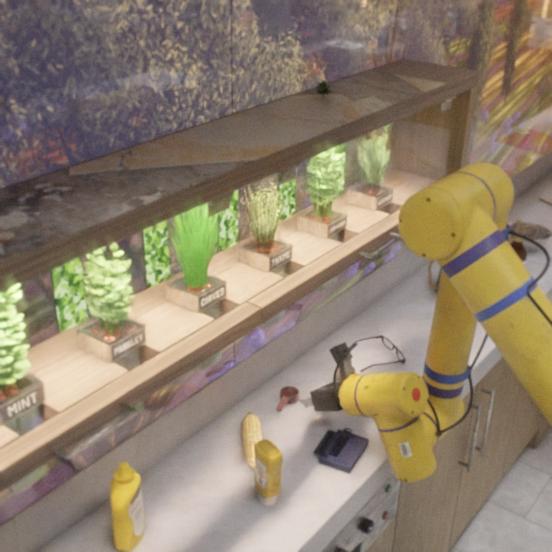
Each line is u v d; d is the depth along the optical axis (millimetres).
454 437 2286
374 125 1686
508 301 1418
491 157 2976
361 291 2410
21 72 1215
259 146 1450
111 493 1523
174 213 1248
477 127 2774
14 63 1200
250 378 2035
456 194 1433
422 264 2737
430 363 1779
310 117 1629
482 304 1442
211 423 1946
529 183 3440
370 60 2046
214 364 1888
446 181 1477
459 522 2635
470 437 2425
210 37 1533
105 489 1689
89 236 1115
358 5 1921
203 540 1606
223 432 1916
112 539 1603
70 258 1099
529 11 2839
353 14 1916
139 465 1761
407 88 1866
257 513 1676
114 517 1536
